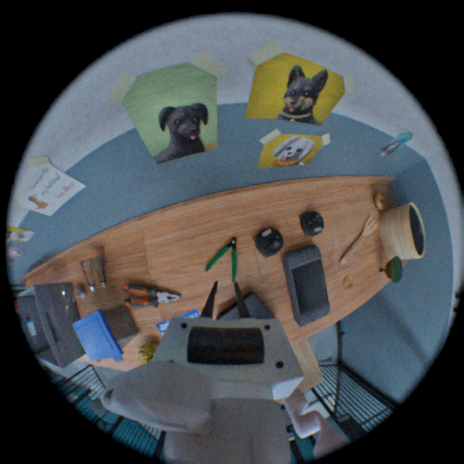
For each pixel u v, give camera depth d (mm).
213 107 121
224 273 390
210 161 227
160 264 380
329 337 1244
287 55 58
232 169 269
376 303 736
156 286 371
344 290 407
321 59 54
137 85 62
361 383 683
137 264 374
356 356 895
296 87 100
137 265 374
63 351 166
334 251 422
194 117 129
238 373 75
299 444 335
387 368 477
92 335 212
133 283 365
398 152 224
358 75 58
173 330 109
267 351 94
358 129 167
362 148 232
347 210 449
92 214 224
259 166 277
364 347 810
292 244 414
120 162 148
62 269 335
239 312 167
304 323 348
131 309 353
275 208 425
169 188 267
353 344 969
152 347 313
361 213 455
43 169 62
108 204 224
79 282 341
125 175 178
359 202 461
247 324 127
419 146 158
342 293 406
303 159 274
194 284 380
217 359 81
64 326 223
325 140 208
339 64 53
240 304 185
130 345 333
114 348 217
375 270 428
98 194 182
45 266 273
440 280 235
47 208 117
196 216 405
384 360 540
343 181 406
